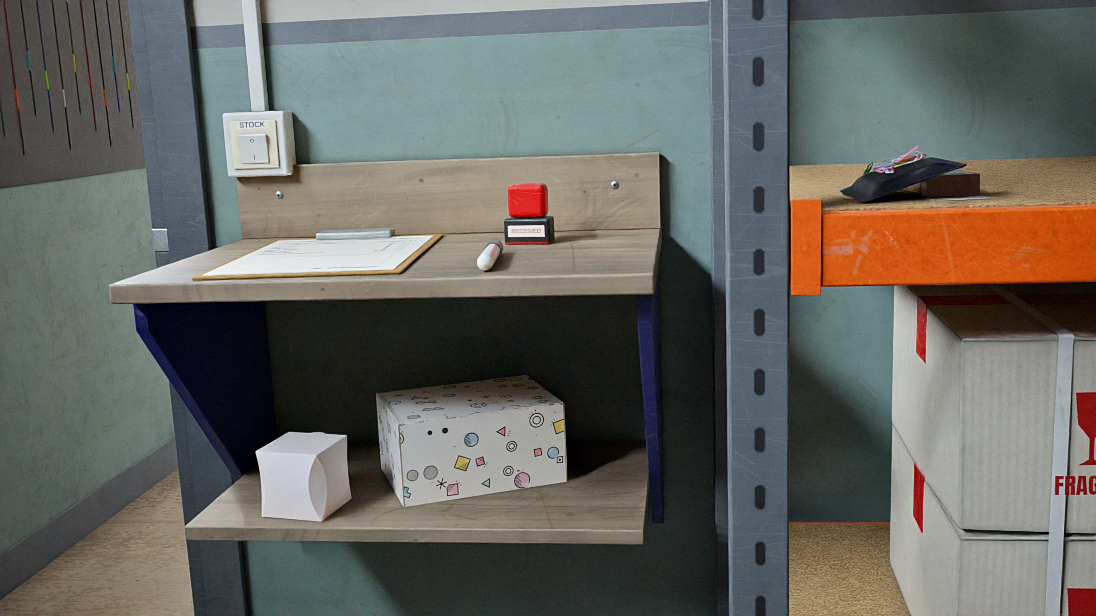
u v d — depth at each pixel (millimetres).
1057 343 934
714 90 1357
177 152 1509
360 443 1576
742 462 917
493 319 1518
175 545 3075
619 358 1508
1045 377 941
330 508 1300
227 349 1419
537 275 1113
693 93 1429
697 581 1557
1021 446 957
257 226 1512
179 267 1270
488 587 1596
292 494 1283
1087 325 971
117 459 3357
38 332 2960
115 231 3368
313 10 1464
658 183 1438
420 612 1616
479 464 1344
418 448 1315
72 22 3143
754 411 907
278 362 1566
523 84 1452
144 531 3186
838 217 872
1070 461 953
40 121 2979
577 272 1121
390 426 1357
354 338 1546
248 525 1283
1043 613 983
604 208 1453
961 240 865
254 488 1407
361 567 1613
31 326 2929
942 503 1044
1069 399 941
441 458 1327
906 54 1390
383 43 1462
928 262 871
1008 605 986
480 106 1464
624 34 1425
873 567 1332
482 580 1595
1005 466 962
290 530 1273
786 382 899
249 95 1496
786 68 852
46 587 2834
